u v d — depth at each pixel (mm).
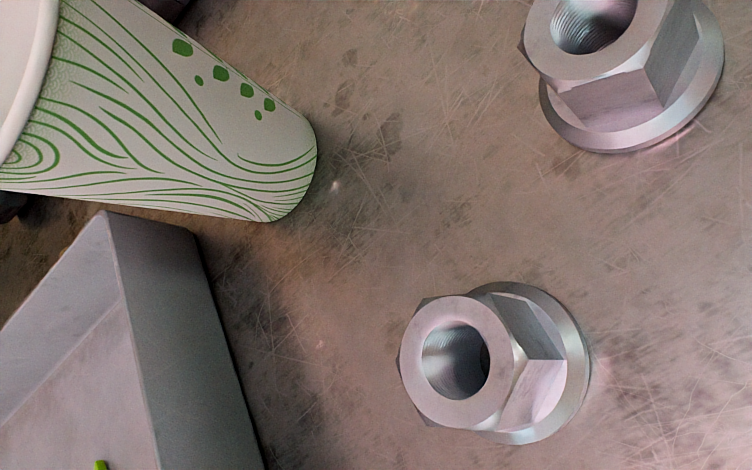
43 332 292
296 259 224
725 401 129
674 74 136
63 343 307
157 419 191
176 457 187
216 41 289
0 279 408
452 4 198
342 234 211
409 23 209
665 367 137
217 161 186
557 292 156
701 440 130
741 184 134
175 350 215
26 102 134
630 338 143
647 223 145
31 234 390
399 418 181
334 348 203
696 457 130
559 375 144
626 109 140
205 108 176
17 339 288
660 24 118
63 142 148
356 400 193
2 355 293
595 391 146
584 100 135
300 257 223
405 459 177
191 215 276
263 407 221
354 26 227
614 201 151
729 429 128
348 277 205
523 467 154
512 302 143
